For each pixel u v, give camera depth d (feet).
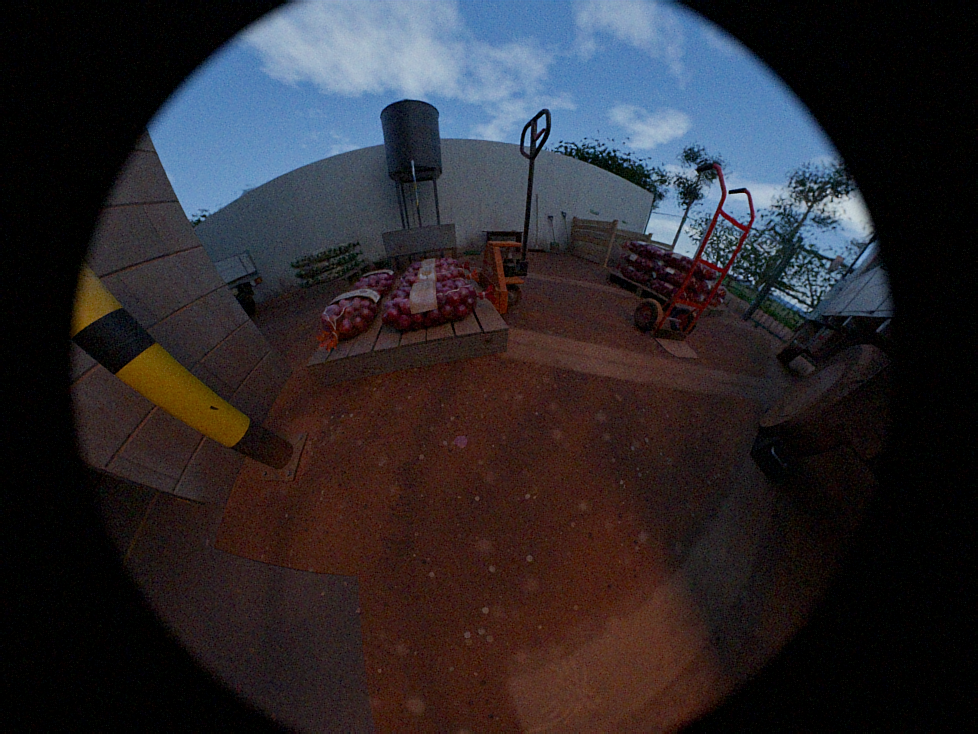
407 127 3.786
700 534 0.725
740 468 0.985
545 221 10.956
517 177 8.391
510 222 10.683
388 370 2.447
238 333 1.391
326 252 5.609
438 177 6.999
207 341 0.926
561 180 8.719
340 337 2.364
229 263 3.714
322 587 0.607
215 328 1.030
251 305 6.164
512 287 3.678
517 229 11.146
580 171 8.220
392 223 8.933
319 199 6.221
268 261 7.078
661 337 3.166
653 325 3.022
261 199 4.456
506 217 10.371
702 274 3.479
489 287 2.644
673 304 2.560
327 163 4.994
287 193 5.075
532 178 2.287
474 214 9.845
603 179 8.622
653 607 0.462
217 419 0.654
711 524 0.740
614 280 6.684
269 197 4.653
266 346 1.920
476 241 11.273
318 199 6.194
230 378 1.238
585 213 10.707
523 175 8.323
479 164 7.480
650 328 3.127
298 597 0.480
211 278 0.888
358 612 0.550
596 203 10.103
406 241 6.089
